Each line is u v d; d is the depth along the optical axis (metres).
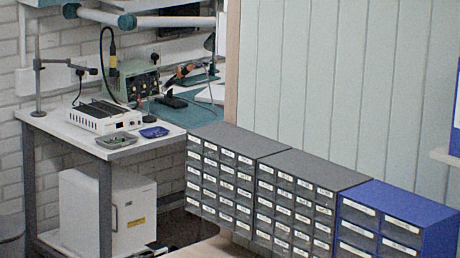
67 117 4.460
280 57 2.909
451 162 2.289
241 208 2.923
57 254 4.649
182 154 5.400
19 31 4.507
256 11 2.941
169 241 5.231
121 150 4.168
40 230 4.887
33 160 4.661
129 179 4.519
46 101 4.717
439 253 2.520
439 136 2.551
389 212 2.522
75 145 4.280
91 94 4.854
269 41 2.928
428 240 2.468
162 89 4.753
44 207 4.872
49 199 4.878
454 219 2.526
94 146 4.201
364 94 2.706
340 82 2.760
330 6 2.732
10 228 4.425
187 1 4.798
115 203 4.370
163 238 5.262
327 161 2.835
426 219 2.487
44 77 4.621
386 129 2.674
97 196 4.381
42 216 4.874
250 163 2.857
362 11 2.654
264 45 2.946
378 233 2.556
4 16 4.445
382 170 2.712
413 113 2.597
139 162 5.211
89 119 4.346
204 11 5.239
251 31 2.973
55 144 4.817
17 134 4.656
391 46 2.607
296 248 2.788
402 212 2.523
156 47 5.026
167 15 5.011
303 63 2.847
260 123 3.024
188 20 4.463
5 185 4.685
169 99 4.482
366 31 2.659
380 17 2.614
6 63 4.516
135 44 4.990
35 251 4.804
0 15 4.430
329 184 2.679
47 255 4.689
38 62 4.458
